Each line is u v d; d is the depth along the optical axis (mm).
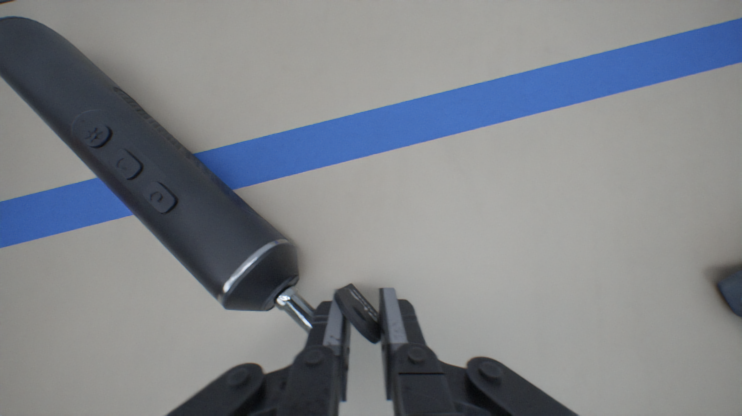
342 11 189
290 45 184
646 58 170
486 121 164
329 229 153
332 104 172
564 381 131
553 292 141
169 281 151
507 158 159
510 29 179
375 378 135
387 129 166
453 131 164
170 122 174
